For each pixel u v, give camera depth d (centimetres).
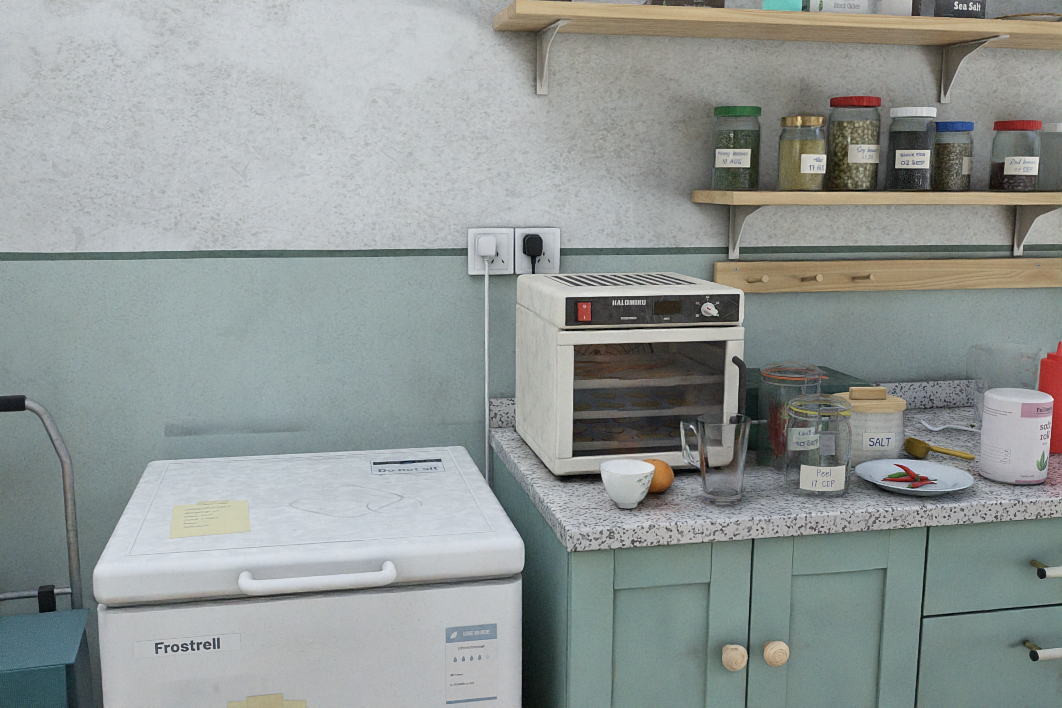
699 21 174.5
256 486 164.7
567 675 147.4
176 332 184.1
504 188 192.1
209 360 186.0
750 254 204.3
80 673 164.0
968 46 199.0
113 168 177.6
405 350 193.1
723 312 161.8
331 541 139.8
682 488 159.7
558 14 168.9
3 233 175.7
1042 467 161.7
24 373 179.9
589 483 162.0
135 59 175.6
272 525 146.3
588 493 156.9
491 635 142.8
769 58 198.7
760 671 152.0
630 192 197.2
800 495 156.4
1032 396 162.1
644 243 199.4
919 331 214.7
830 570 151.8
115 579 130.8
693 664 150.2
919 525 151.9
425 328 193.2
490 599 142.0
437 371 195.0
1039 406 159.5
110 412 183.9
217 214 182.3
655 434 171.7
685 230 200.7
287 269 186.3
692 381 165.7
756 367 208.4
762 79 199.0
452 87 187.2
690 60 195.5
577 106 192.5
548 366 163.2
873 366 213.8
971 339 217.6
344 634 138.5
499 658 143.7
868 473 163.3
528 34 188.5
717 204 201.2
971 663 159.6
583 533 141.1
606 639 146.1
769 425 173.7
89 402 182.9
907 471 162.2
